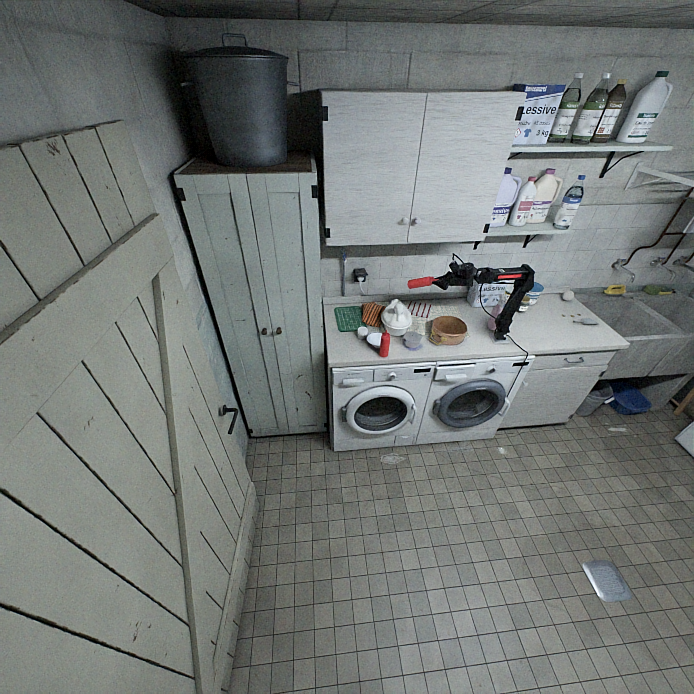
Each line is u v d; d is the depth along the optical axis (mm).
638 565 1835
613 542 1924
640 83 1648
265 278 1576
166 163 1285
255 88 1185
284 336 1813
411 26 1429
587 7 1065
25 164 522
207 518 1235
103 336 693
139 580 808
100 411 681
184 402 1012
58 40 747
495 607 1686
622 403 2736
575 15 1210
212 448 1294
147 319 860
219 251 1477
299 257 1534
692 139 1843
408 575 1790
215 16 1311
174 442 960
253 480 2200
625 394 2792
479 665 1520
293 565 1822
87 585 640
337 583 1760
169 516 956
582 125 1585
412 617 1652
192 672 1092
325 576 1784
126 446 764
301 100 1555
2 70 602
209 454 1262
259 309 1685
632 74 1621
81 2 830
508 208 1843
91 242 662
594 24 1420
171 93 1369
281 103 1289
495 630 1616
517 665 1521
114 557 718
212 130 1298
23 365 492
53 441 567
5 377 465
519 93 1353
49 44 719
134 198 807
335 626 1623
